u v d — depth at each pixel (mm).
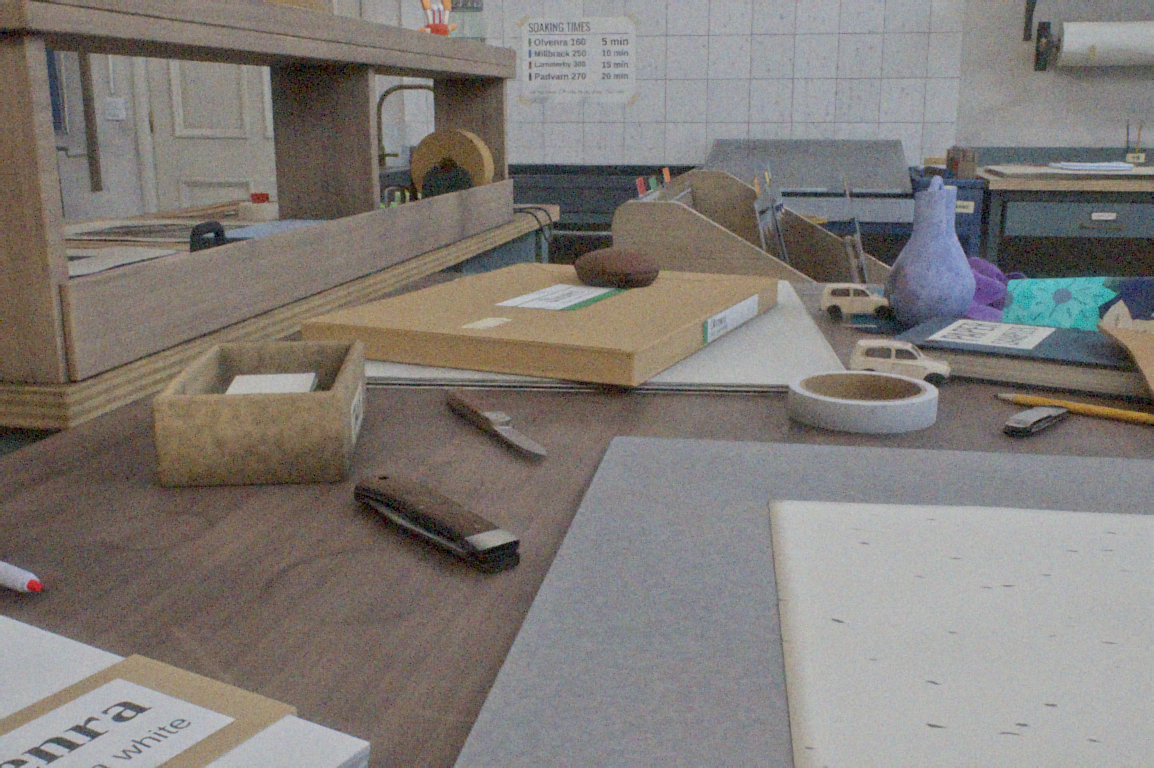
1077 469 630
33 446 697
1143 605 456
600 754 353
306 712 389
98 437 716
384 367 872
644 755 352
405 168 3947
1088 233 3304
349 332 900
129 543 541
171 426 612
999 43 3908
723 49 4077
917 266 1008
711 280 1128
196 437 615
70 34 827
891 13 3943
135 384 923
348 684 408
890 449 668
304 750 342
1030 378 840
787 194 3452
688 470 629
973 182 3272
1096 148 3882
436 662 424
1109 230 3291
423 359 877
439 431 728
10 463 663
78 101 4617
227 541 543
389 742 371
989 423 745
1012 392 826
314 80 1422
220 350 747
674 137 4180
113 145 4631
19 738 347
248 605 473
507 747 357
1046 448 690
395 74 1788
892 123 4023
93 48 1014
